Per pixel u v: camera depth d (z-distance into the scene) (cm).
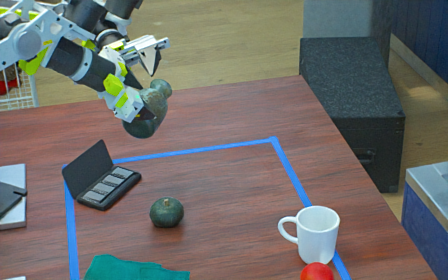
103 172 183.2
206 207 172.5
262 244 161.4
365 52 355.7
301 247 154.2
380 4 377.6
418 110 383.7
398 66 424.6
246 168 185.3
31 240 164.0
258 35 462.7
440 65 390.7
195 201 174.5
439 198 186.1
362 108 312.3
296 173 183.1
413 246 159.8
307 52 357.0
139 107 133.0
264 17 485.4
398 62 428.7
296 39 456.8
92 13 129.4
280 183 179.8
